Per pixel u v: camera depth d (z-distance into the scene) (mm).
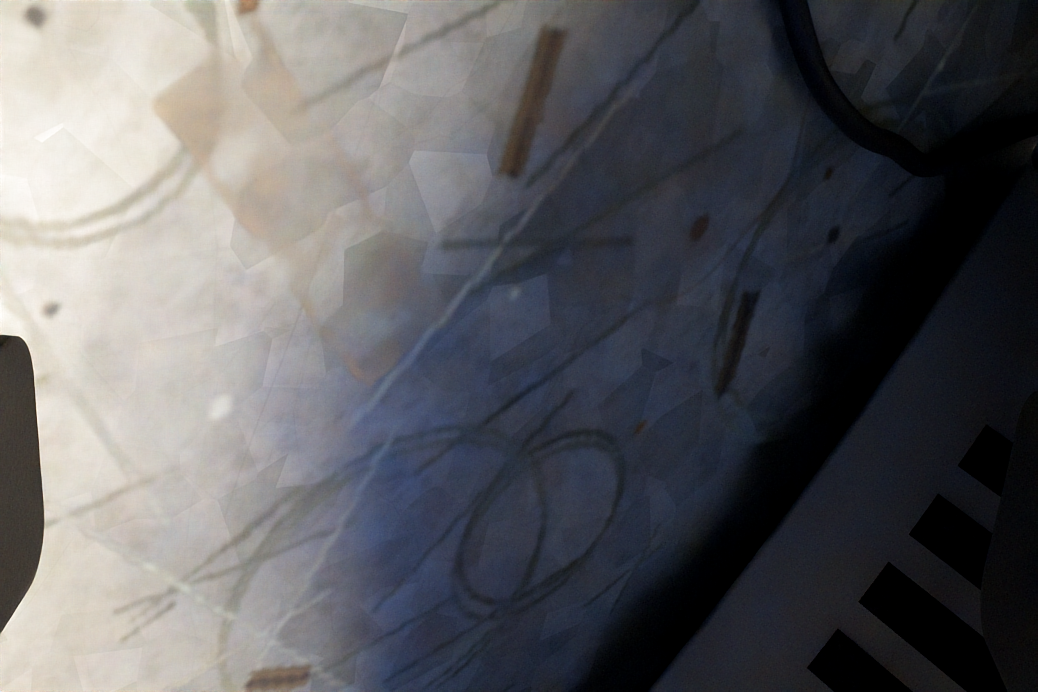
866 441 316
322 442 255
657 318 291
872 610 297
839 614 303
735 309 305
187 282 223
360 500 268
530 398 281
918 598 290
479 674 321
